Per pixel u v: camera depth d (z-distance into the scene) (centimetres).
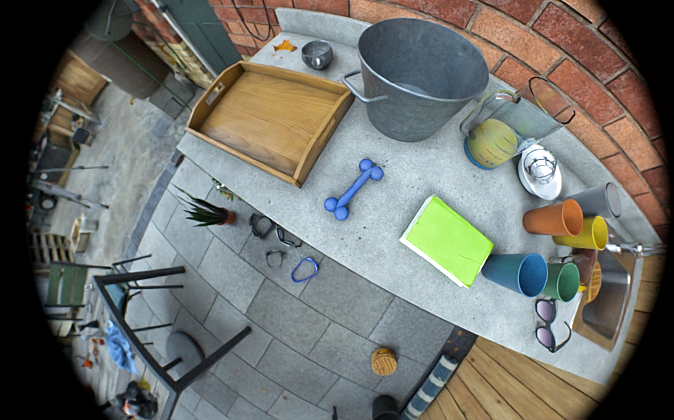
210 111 44.7
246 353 112.4
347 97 38.8
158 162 149.7
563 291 24.2
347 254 37.0
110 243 133.8
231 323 117.5
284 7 44.2
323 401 103.2
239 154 37.5
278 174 36.1
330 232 38.0
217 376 107.4
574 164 35.7
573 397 30.8
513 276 24.4
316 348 113.0
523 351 29.9
